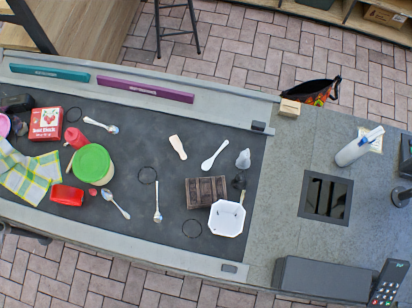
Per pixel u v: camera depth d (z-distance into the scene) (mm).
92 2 1643
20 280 1911
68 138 1071
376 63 2330
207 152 1238
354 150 1085
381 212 1176
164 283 1925
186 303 1894
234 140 1250
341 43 2370
